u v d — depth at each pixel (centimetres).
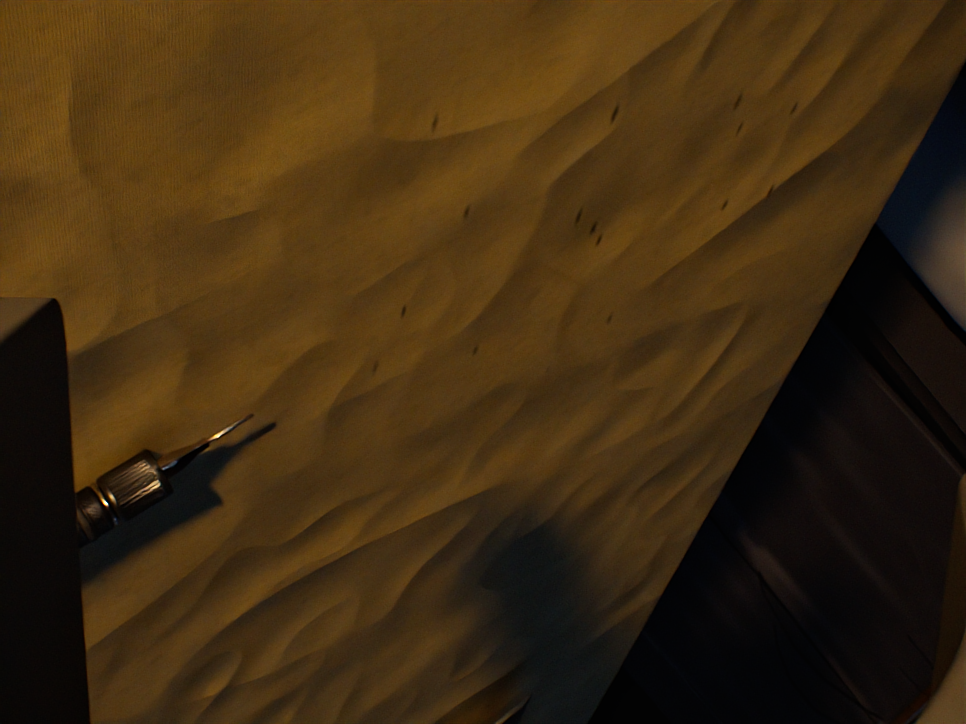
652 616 343.8
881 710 291.7
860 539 271.1
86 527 36.6
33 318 11.8
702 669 339.1
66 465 12.9
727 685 334.4
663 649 345.8
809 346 255.8
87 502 36.7
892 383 364.1
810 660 303.7
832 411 258.5
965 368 246.2
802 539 284.7
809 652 302.7
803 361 258.5
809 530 282.3
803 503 280.4
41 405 12.0
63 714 12.9
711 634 328.6
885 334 247.1
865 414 253.2
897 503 258.1
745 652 321.6
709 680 339.1
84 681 13.7
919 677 277.0
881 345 247.4
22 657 11.6
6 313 11.8
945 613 9.1
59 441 12.6
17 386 11.3
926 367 245.7
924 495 251.4
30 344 11.7
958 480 243.1
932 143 219.6
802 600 294.4
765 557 297.1
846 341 247.0
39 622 12.1
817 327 251.5
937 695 6.7
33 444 11.8
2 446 11.0
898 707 286.4
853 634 286.1
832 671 299.0
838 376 253.9
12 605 11.3
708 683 339.8
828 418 260.7
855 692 296.3
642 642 353.4
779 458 280.2
